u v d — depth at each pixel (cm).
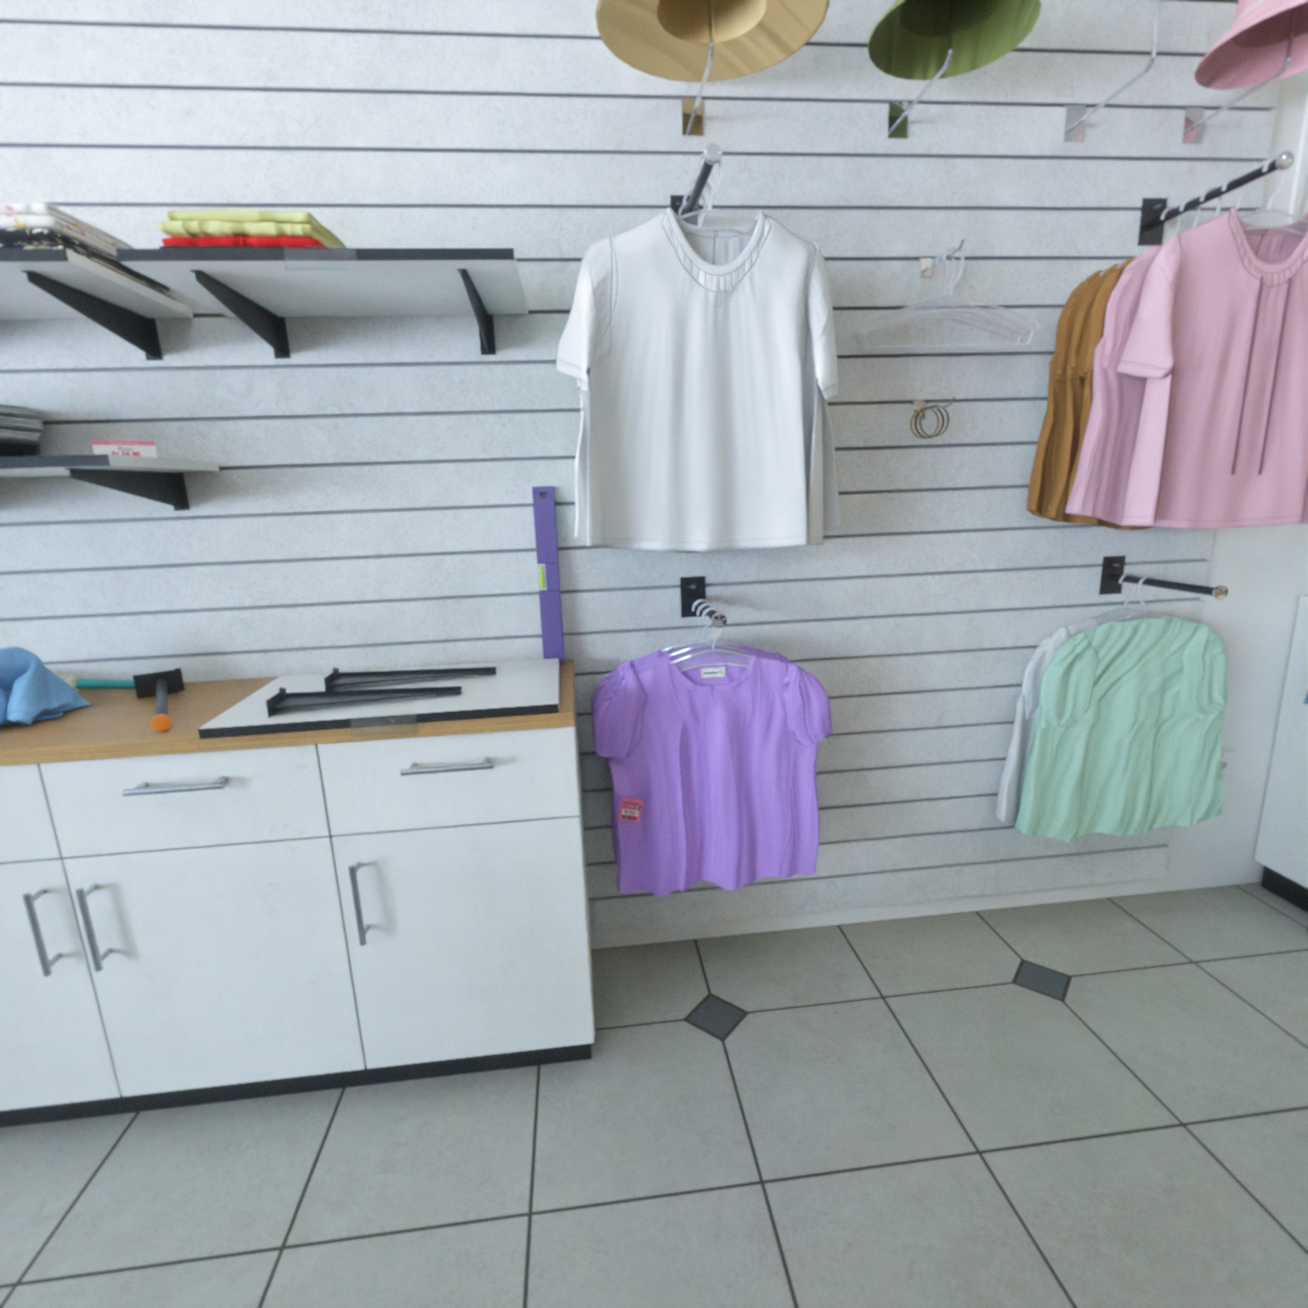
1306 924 184.3
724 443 129.1
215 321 141.3
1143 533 173.7
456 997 135.1
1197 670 169.2
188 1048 131.3
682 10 127.0
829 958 177.8
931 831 185.8
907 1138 128.1
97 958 121.5
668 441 127.7
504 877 130.7
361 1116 136.9
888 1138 128.2
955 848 187.8
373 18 133.0
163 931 125.7
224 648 155.6
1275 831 194.4
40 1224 118.3
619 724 142.8
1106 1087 137.3
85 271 110.4
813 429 127.7
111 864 122.0
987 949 179.1
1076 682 167.0
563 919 134.0
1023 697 173.6
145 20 129.3
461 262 112.4
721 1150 127.1
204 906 125.5
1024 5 122.6
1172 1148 124.4
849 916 191.2
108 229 135.9
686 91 141.5
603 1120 134.1
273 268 112.1
